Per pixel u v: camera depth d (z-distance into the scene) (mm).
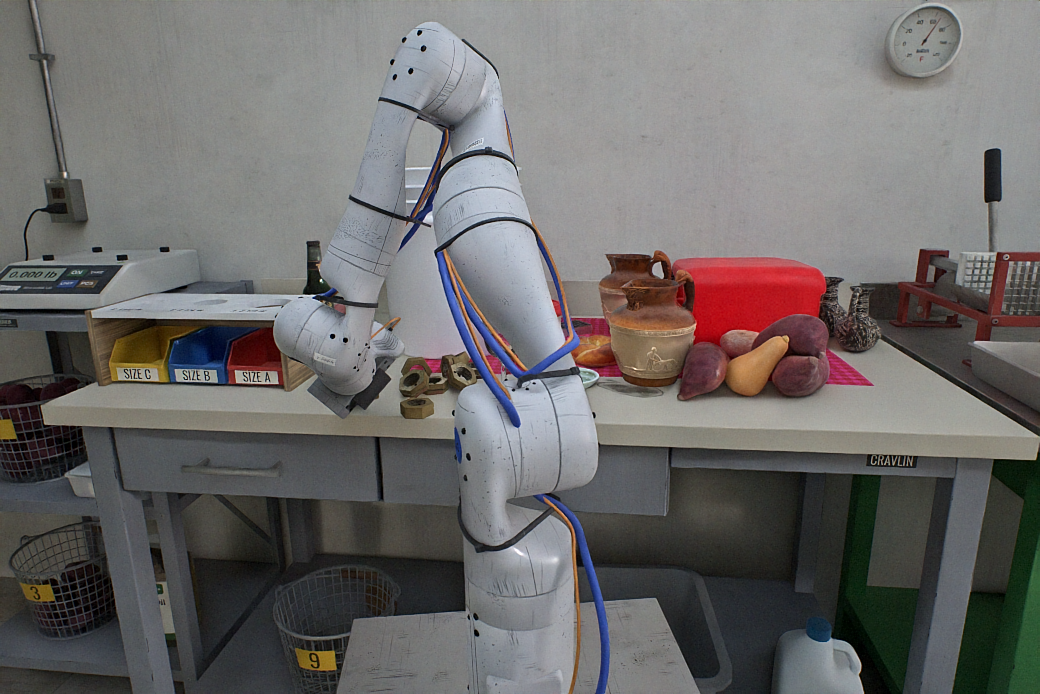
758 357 1052
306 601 1749
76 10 1675
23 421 1531
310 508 1927
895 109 1510
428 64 670
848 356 1304
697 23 1514
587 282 1674
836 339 1342
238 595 1859
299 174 1712
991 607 1690
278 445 1098
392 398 1096
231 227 1770
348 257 709
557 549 524
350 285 714
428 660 688
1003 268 1155
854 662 1239
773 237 1611
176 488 1143
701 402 1058
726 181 1592
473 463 486
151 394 1132
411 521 1929
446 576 1849
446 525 1919
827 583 1822
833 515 1771
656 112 1572
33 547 2118
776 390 1111
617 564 1582
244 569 1981
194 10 1641
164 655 1288
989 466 966
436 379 1142
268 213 1748
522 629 520
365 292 723
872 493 1669
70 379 1706
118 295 1426
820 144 1547
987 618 1649
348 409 946
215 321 1295
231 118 1697
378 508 1932
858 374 1188
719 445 965
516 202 609
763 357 1048
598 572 1572
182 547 1514
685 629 1537
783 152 1561
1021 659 1035
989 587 1769
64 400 1107
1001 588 1766
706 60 1531
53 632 1718
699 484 1794
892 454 938
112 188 1783
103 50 1692
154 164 1752
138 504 1207
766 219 1603
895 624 1632
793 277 1286
